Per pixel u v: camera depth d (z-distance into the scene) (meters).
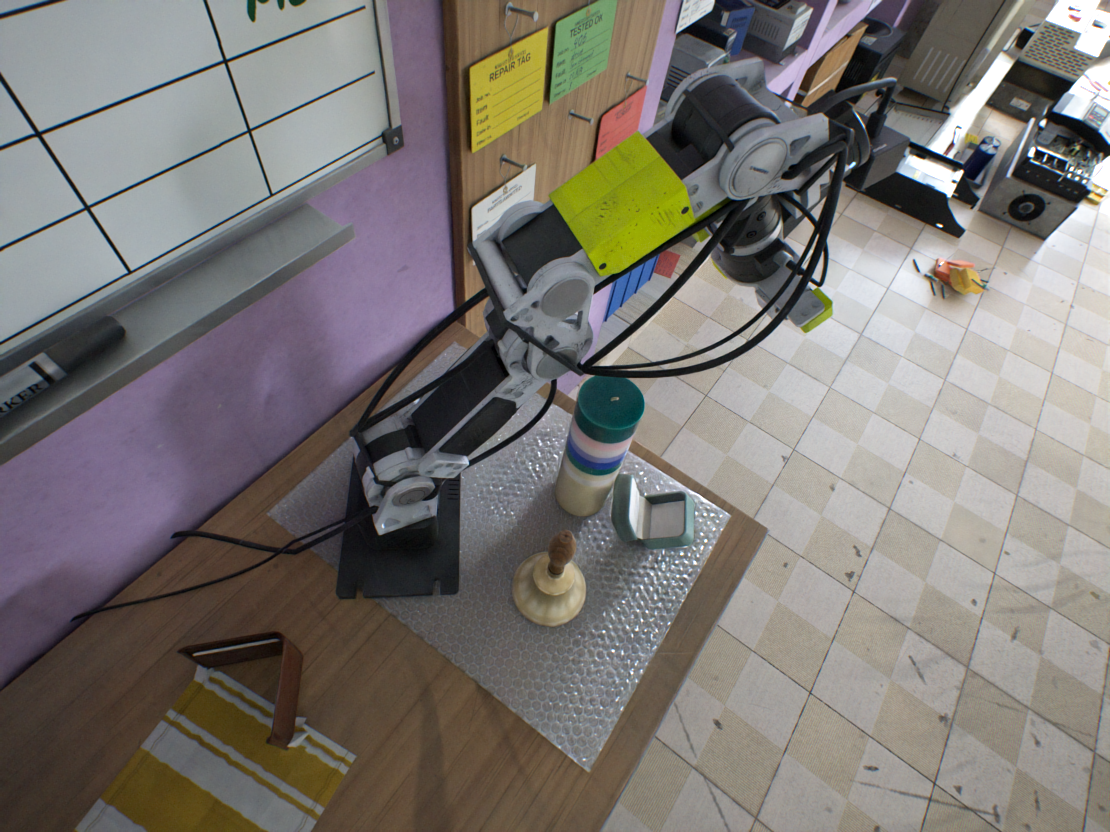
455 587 0.629
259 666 0.580
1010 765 1.343
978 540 1.657
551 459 0.742
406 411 0.556
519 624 0.627
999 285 2.291
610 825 1.202
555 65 0.690
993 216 2.539
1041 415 1.941
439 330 0.486
